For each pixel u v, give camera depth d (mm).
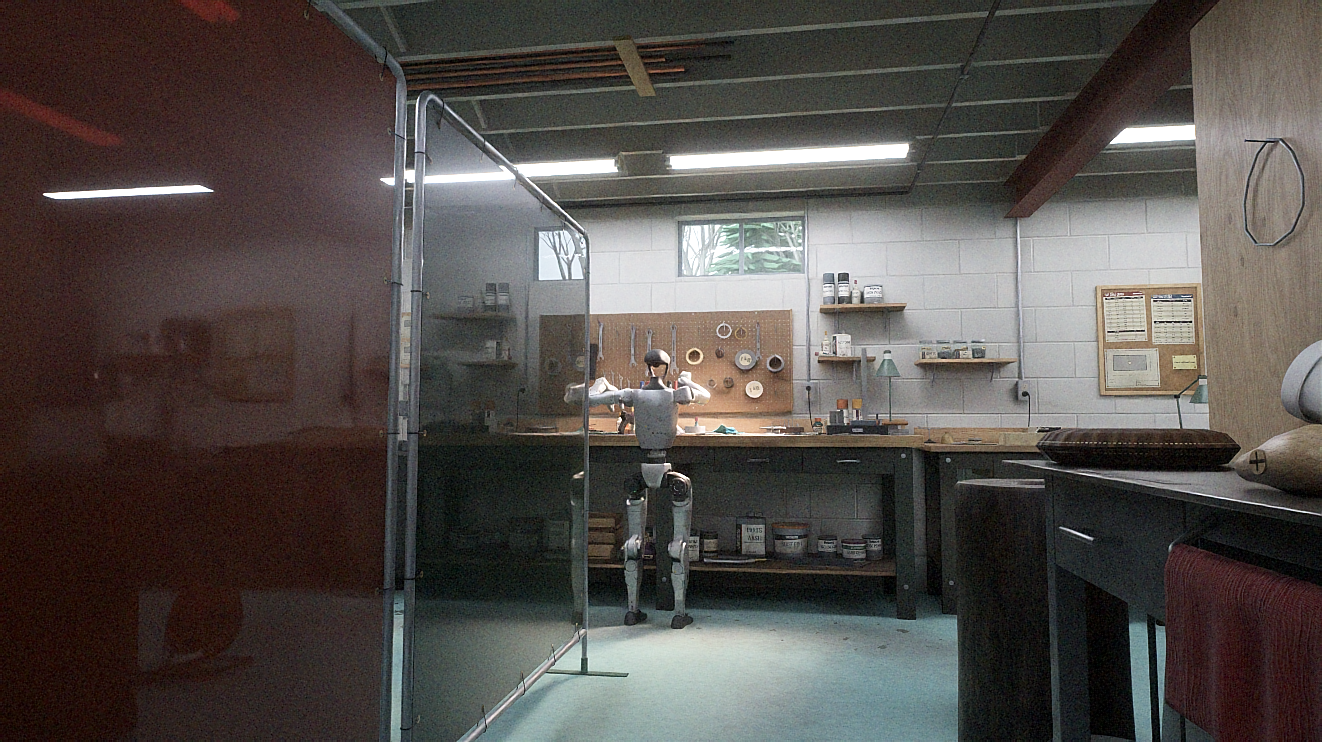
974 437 4696
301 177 1394
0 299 867
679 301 5057
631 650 3482
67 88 949
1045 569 1930
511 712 2727
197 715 1141
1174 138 3793
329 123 1479
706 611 4216
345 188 1529
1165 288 4597
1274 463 797
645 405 3968
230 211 1219
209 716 1164
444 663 1926
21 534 887
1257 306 2160
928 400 4773
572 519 3012
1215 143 2367
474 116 3957
